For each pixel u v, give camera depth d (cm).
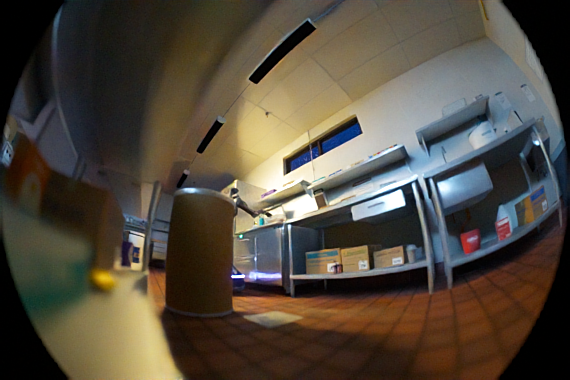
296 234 226.9
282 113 299.3
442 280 101.0
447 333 28.7
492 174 94.0
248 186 360.8
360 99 260.6
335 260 169.4
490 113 86.6
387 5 109.3
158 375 6.2
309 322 87.7
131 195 121.7
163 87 43.2
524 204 39.9
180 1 19.3
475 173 78.9
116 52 25.0
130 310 18.6
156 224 537.0
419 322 49.3
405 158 186.8
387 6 110.8
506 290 21.0
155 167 85.8
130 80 36.3
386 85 224.4
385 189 129.8
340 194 251.8
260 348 54.0
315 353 47.9
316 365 38.8
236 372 33.9
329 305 125.5
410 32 134.6
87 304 11.1
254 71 214.9
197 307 90.9
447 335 27.5
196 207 118.4
